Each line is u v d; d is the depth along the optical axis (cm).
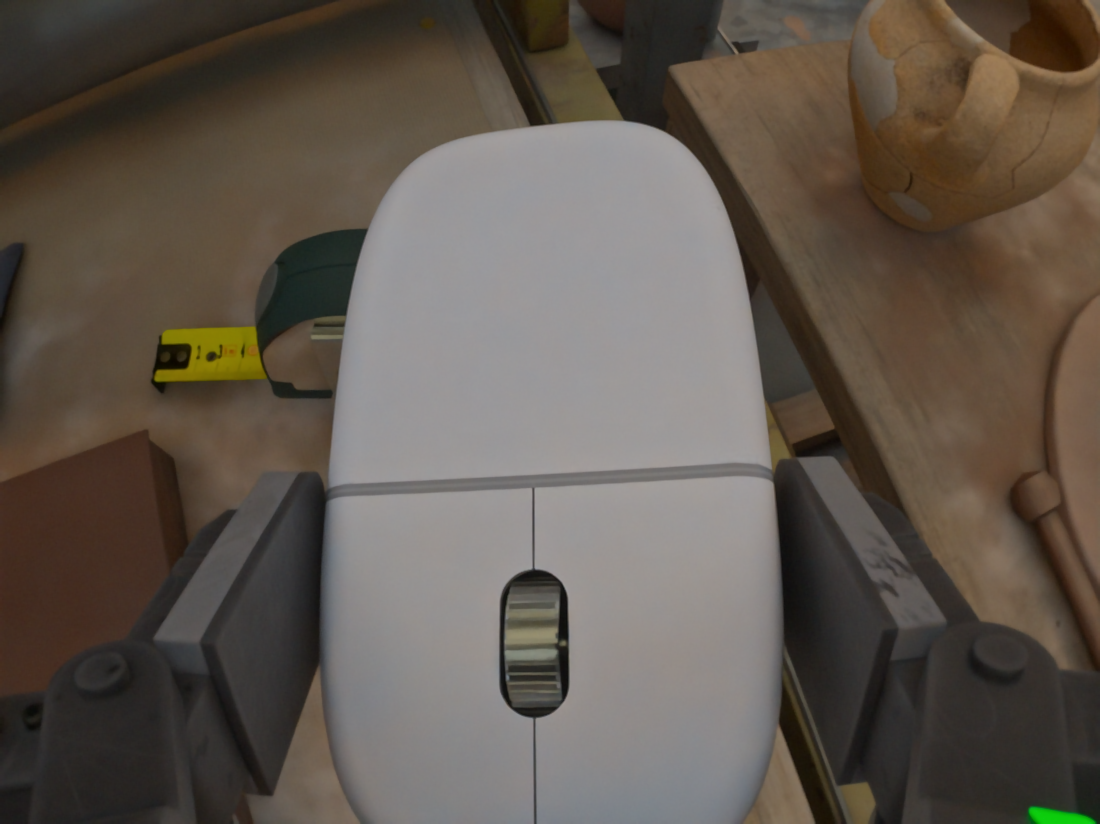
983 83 24.6
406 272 10.4
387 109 36.0
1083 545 30.4
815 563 8.1
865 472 35.5
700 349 9.3
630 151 10.6
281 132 35.6
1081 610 29.0
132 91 37.3
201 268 32.5
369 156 34.8
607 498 8.8
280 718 7.7
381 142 35.1
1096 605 28.7
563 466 9.0
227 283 32.1
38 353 30.9
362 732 8.2
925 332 35.9
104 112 36.8
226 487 28.6
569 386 9.4
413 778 7.9
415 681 8.3
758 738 7.6
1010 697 5.1
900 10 28.3
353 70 37.2
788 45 78.4
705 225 10.0
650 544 8.5
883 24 29.0
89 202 34.2
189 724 5.9
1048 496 30.1
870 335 35.8
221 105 36.5
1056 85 24.9
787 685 27.0
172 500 26.9
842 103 41.9
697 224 10.0
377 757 8.0
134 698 5.4
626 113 64.1
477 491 9.1
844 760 6.9
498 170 10.8
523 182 10.7
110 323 31.4
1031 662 5.4
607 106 37.6
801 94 42.0
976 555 31.6
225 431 29.5
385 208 11.0
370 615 8.7
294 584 8.5
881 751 6.4
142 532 24.6
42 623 23.2
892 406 34.4
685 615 8.1
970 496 32.6
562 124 11.1
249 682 6.9
